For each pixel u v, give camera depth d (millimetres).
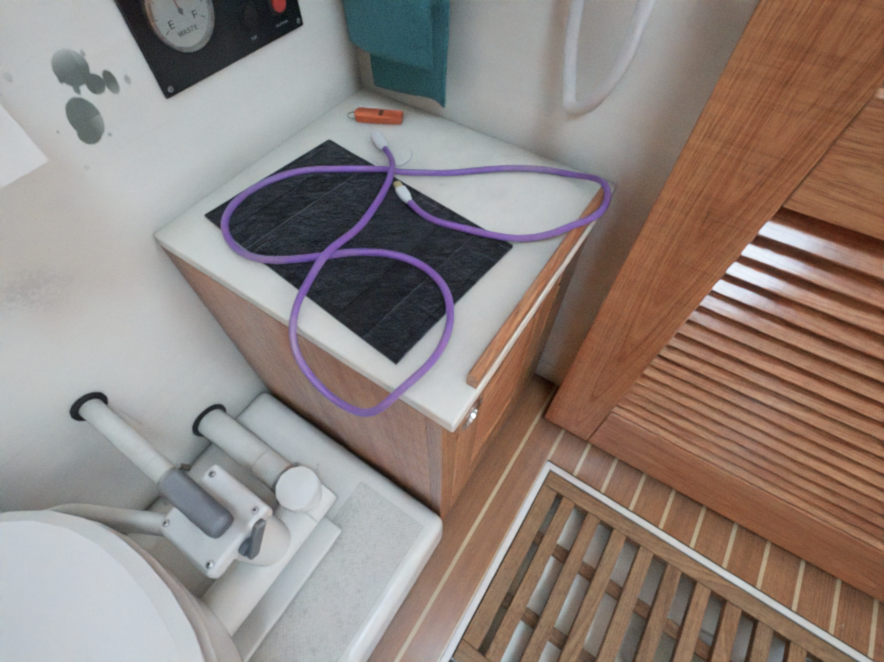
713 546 798
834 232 393
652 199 542
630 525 818
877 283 401
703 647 729
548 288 469
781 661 766
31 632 329
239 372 755
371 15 501
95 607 338
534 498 873
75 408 525
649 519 822
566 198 539
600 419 801
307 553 664
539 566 782
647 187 535
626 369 658
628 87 469
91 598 341
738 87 339
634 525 818
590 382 733
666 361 616
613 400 735
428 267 462
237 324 588
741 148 368
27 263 418
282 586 641
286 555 622
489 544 799
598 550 861
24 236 406
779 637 740
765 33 309
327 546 670
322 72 604
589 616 741
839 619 737
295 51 553
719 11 385
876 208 348
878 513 610
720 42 399
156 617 334
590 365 699
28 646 325
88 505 456
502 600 754
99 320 503
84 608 337
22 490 522
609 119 504
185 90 464
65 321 472
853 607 746
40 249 421
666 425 715
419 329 429
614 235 611
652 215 455
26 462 510
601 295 706
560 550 808
